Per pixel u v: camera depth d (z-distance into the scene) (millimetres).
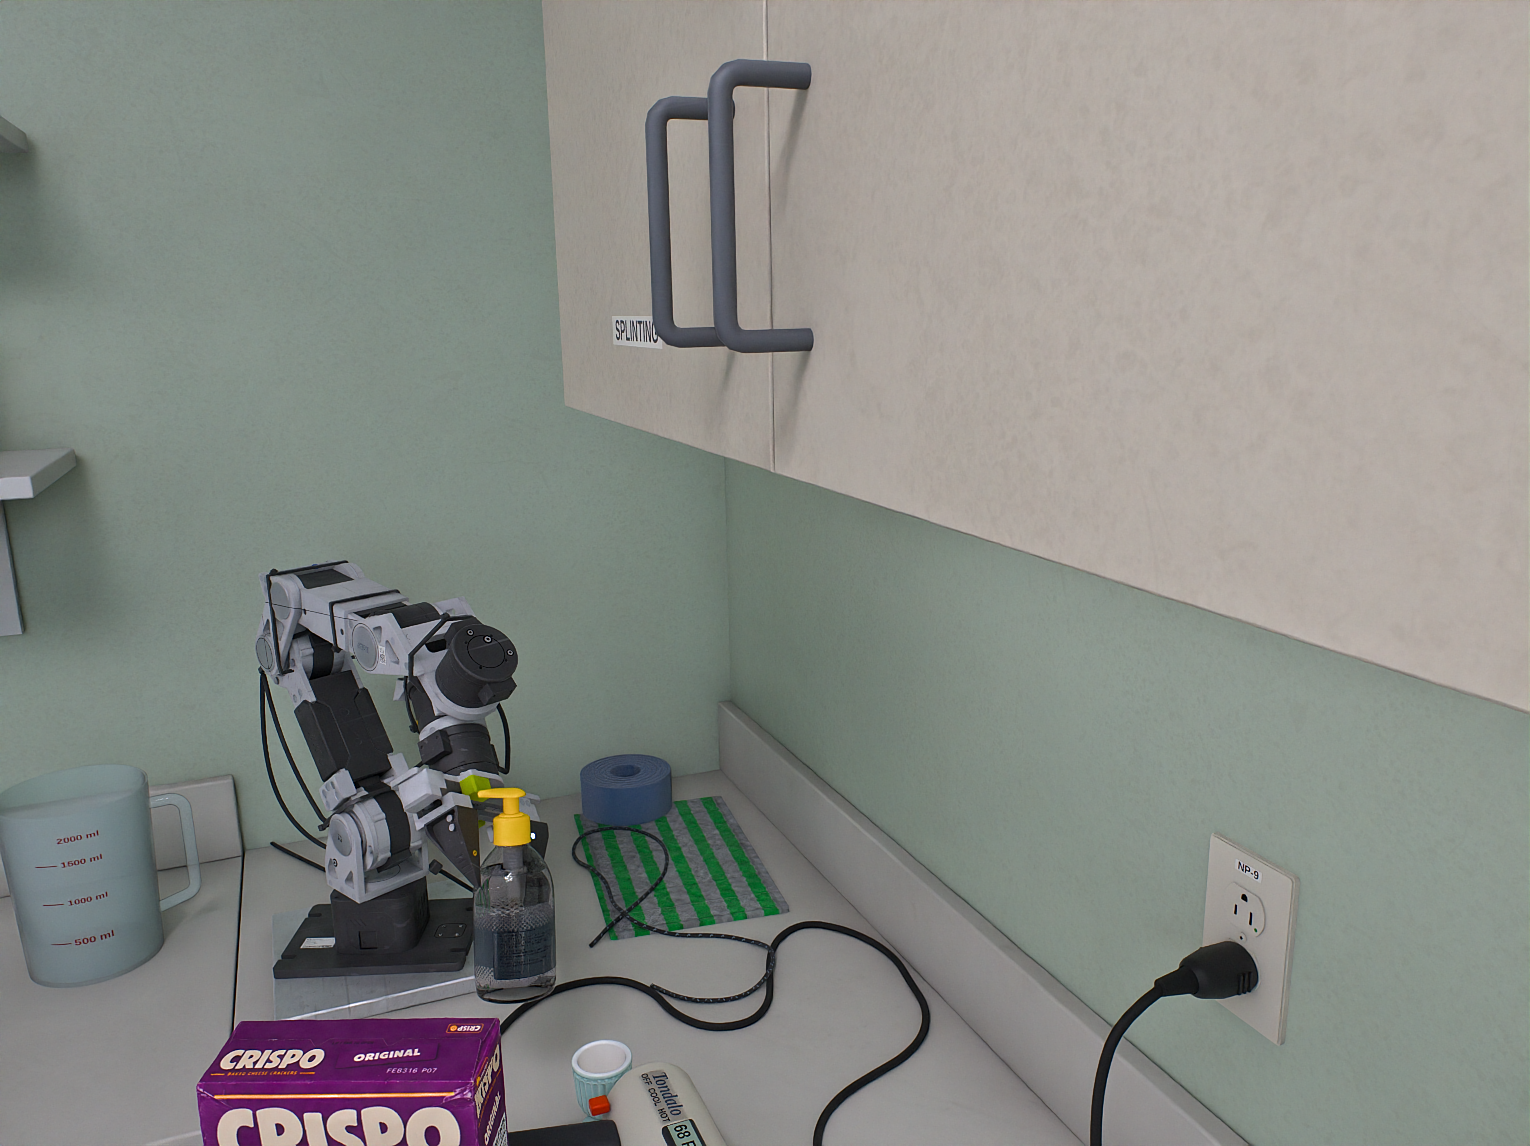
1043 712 929
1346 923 670
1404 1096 645
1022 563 935
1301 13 238
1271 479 258
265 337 1322
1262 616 265
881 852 1184
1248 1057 755
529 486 1468
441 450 1419
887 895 1181
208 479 1330
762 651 1499
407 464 1408
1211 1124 778
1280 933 711
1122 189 293
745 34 505
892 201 402
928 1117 937
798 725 1412
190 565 1342
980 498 369
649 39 627
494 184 1380
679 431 648
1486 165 206
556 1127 851
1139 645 813
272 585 1115
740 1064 1007
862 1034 1045
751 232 522
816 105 448
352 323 1353
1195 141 269
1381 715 633
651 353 682
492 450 1442
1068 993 927
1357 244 232
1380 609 235
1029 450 342
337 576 1144
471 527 1452
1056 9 310
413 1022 715
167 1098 977
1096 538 317
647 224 664
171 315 1283
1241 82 255
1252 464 263
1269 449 258
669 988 1121
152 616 1338
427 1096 660
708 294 582
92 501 1291
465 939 1165
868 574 1194
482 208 1380
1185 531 285
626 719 1582
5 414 1244
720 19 530
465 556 1457
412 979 1114
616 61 687
